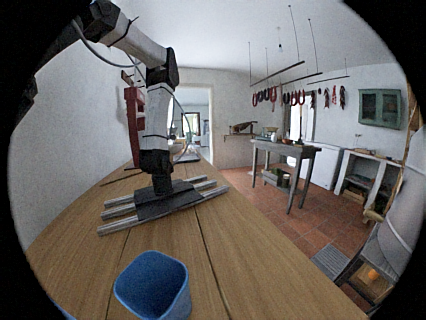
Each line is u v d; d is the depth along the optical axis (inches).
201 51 64.74
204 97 191.60
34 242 4.12
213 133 113.10
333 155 66.20
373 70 33.16
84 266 5.21
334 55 44.32
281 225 48.89
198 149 261.75
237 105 111.65
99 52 16.09
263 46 56.37
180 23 37.02
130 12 21.12
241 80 104.32
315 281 5.12
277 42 49.89
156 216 11.91
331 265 17.02
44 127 7.73
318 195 69.53
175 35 45.62
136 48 7.00
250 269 6.91
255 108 118.12
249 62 79.19
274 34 43.40
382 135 42.20
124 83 34.61
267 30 41.27
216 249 8.69
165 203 13.09
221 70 95.72
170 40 49.24
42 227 6.41
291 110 124.77
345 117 66.16
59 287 2.66
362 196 54.84
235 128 111.39
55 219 8.47
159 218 12.06
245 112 116.36
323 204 59.45
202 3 26.05
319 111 87.09
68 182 13.01
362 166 59.52
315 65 64.03
